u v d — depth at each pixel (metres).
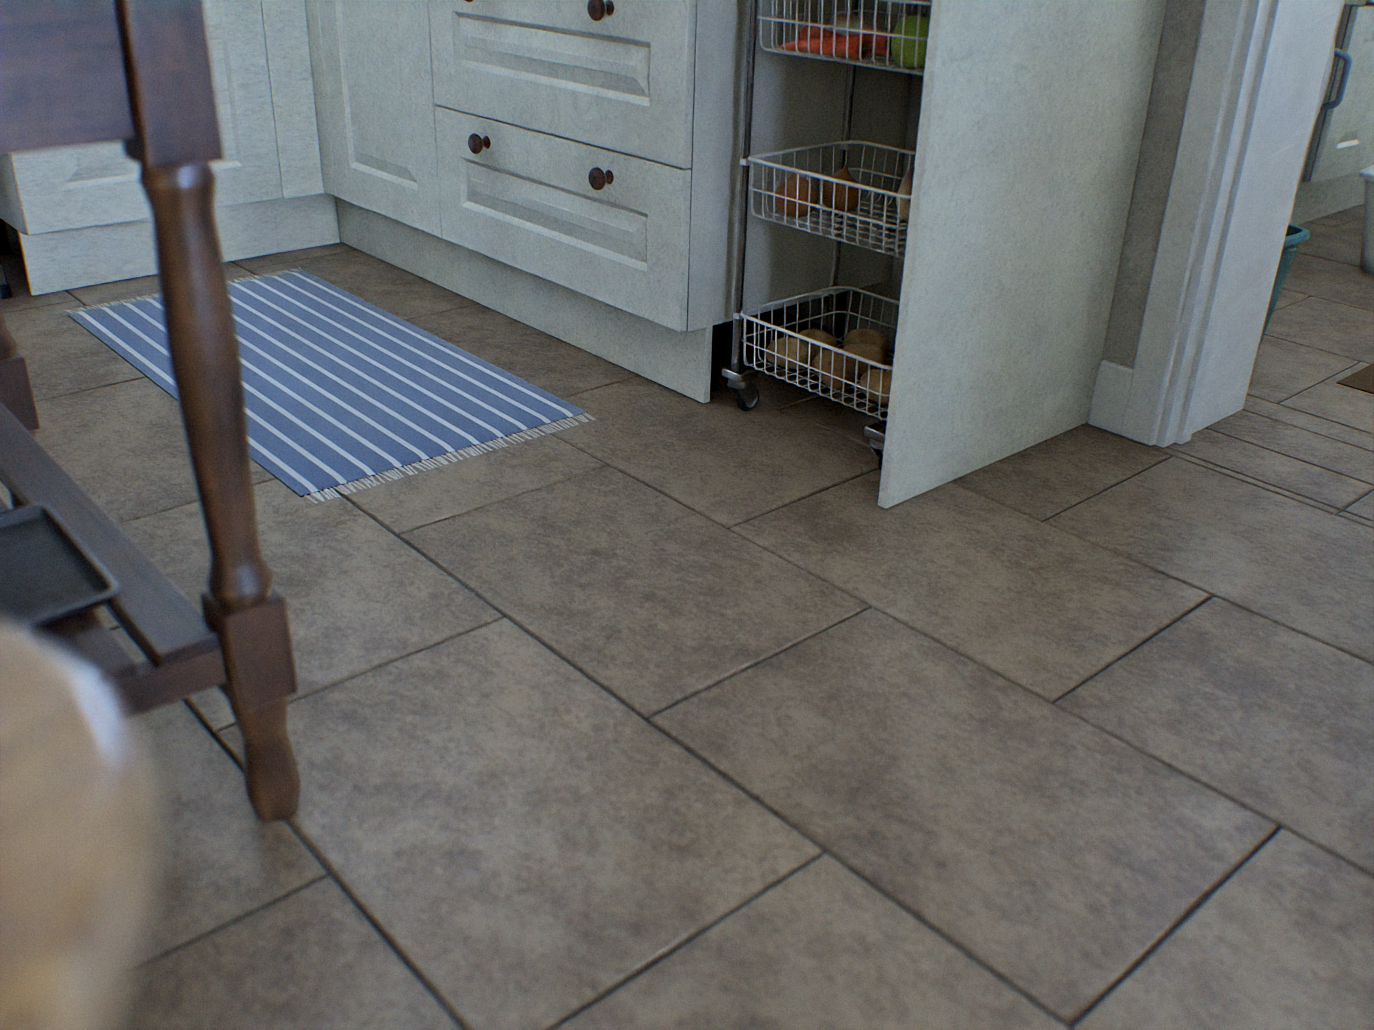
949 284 1.825
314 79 2.959
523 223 2.470
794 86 2.156
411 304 2.788
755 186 2.182
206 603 1.152
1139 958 1.131
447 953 1.112
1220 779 1.359
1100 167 1.984
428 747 1.376
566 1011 1.058
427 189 2.704
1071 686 1.515
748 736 1.409
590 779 1.334
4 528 1.307
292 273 2.965
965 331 1.897
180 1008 1.048
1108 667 1.556
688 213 2.102
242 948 1.109
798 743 1.400
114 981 0.272
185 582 1.678
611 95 2.148
